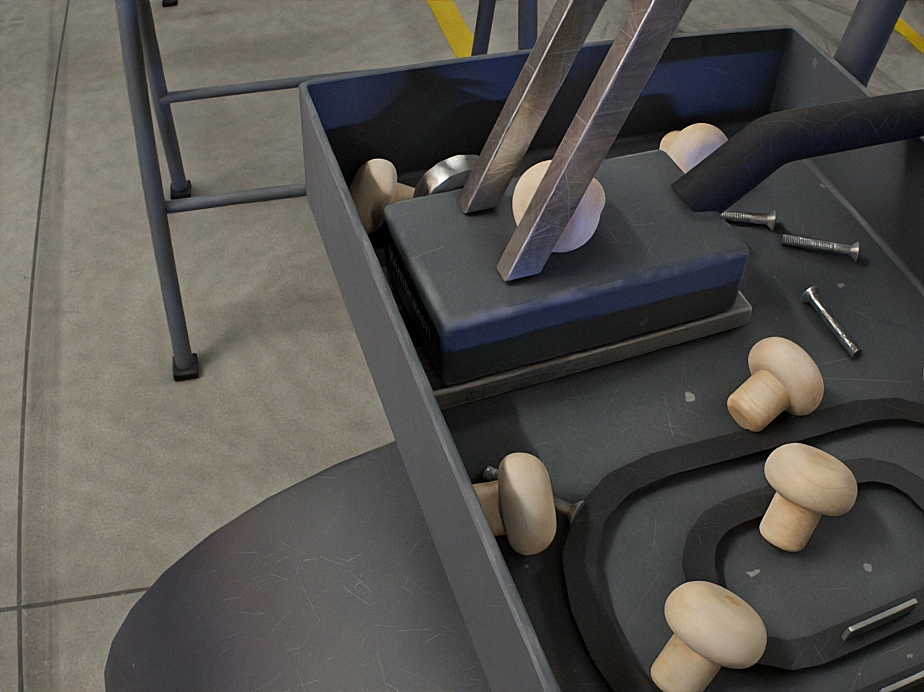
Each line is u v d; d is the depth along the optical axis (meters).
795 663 0.319
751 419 0.385
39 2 2.177
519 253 0.373
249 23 2.087
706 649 0.292
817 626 0.336
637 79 0.331
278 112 1.834
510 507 0.333
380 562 0.472
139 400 1.327
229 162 1.718
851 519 0.370
